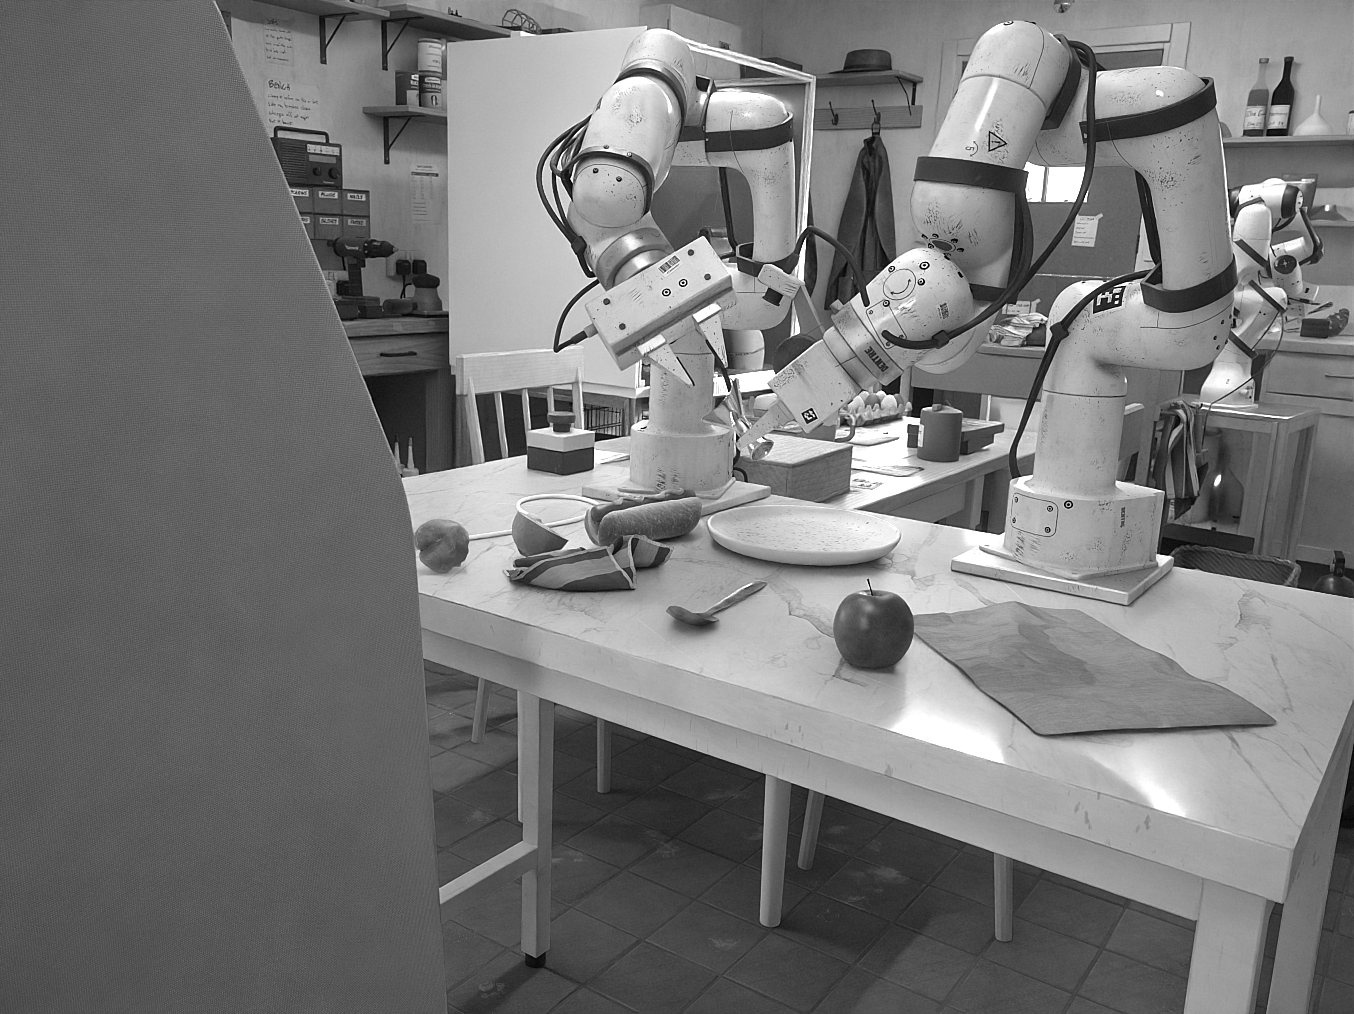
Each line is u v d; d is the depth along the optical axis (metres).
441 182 4.147
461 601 1.023
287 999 0.770
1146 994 1.875
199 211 0.677
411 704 0.841
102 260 0.632
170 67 0.657
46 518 0.618
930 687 0.864
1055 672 0.890
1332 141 4.256
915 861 2.247
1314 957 1.178
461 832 2.289
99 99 0.625
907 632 0.884
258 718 0.735
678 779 2.549
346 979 0.810
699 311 1.081
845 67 5.225
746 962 1.911
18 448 0.604
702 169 3.833
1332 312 4.504
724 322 1.394
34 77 0.598
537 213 3.133
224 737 0.716
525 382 2.662
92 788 0.650
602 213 1.070
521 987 1.826
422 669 0.848
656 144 1.090
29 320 0.604
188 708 0.694
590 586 1.059
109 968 0.666
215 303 0.689
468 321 3.343
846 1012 1.798
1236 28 4.540
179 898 0.699
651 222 1.109
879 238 5.381
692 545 1.244
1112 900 2.142
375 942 0.830
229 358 0.699
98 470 0.639
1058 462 1.151
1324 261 4.493
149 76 0.647
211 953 0.720
